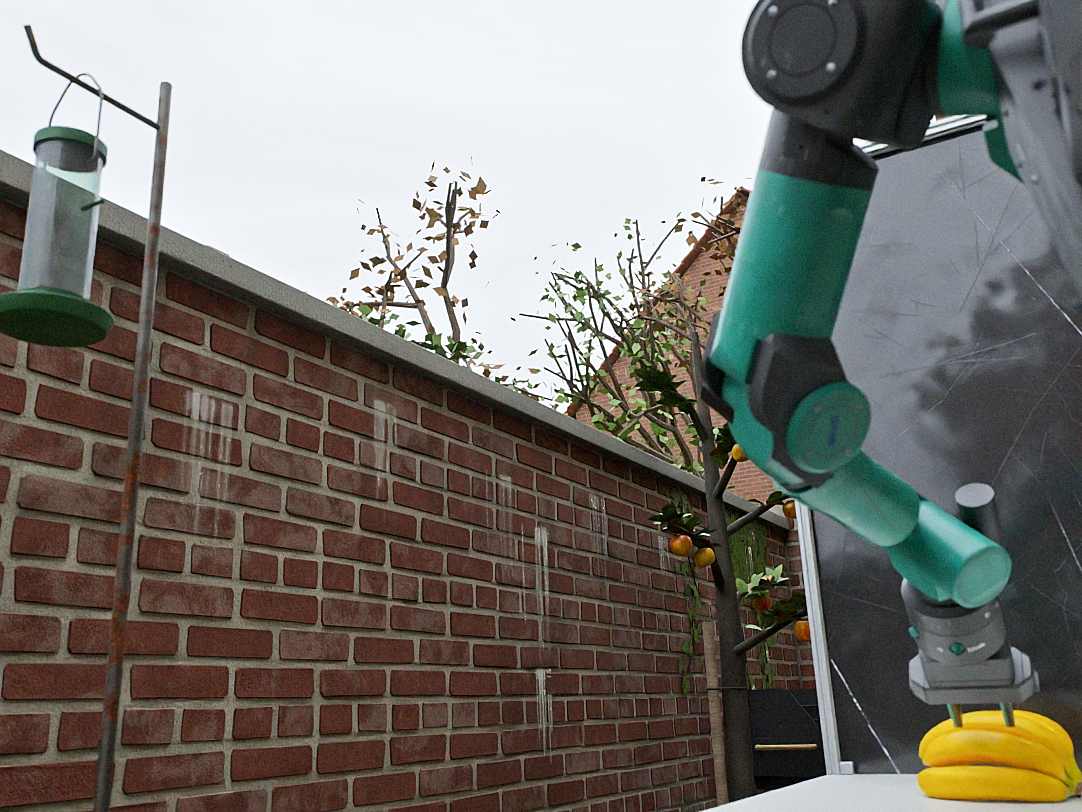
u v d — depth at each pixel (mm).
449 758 2380
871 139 683
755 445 829
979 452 1529
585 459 3297
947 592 915
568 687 2923
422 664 2355
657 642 3525
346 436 2266
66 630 1588
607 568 3286
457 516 2586
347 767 2072
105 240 1789
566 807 2800
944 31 659
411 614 2348
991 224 1604
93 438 1694
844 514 874
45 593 1566
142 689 1685
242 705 1867
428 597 2418
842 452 791
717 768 2941
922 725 1477
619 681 3217
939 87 675
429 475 2511
